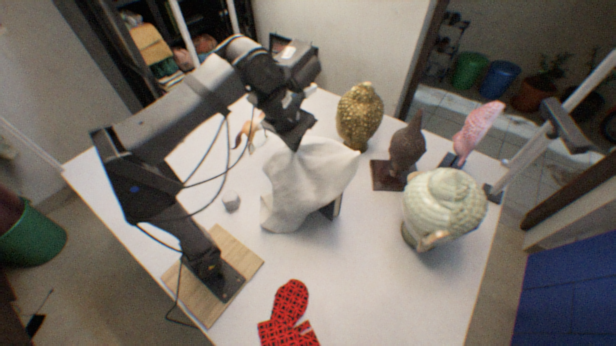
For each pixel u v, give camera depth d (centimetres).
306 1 128.7
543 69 218.1
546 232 133.5
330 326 58.3
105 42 120.3
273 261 68.2
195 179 86.4
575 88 209.1
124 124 31.8
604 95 204.1
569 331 97.1
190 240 47.5
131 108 171.9
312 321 59.1
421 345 55.6
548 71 203.4
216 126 103.6
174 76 161.8
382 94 137.4
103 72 154.6
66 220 165.3
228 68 32.8
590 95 204.4
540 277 126.5
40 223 137.9
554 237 129.2
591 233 115.8
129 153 29.3
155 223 39.0
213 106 33.6
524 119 219.8
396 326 58.0
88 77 153.0
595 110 213.8
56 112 148.0
